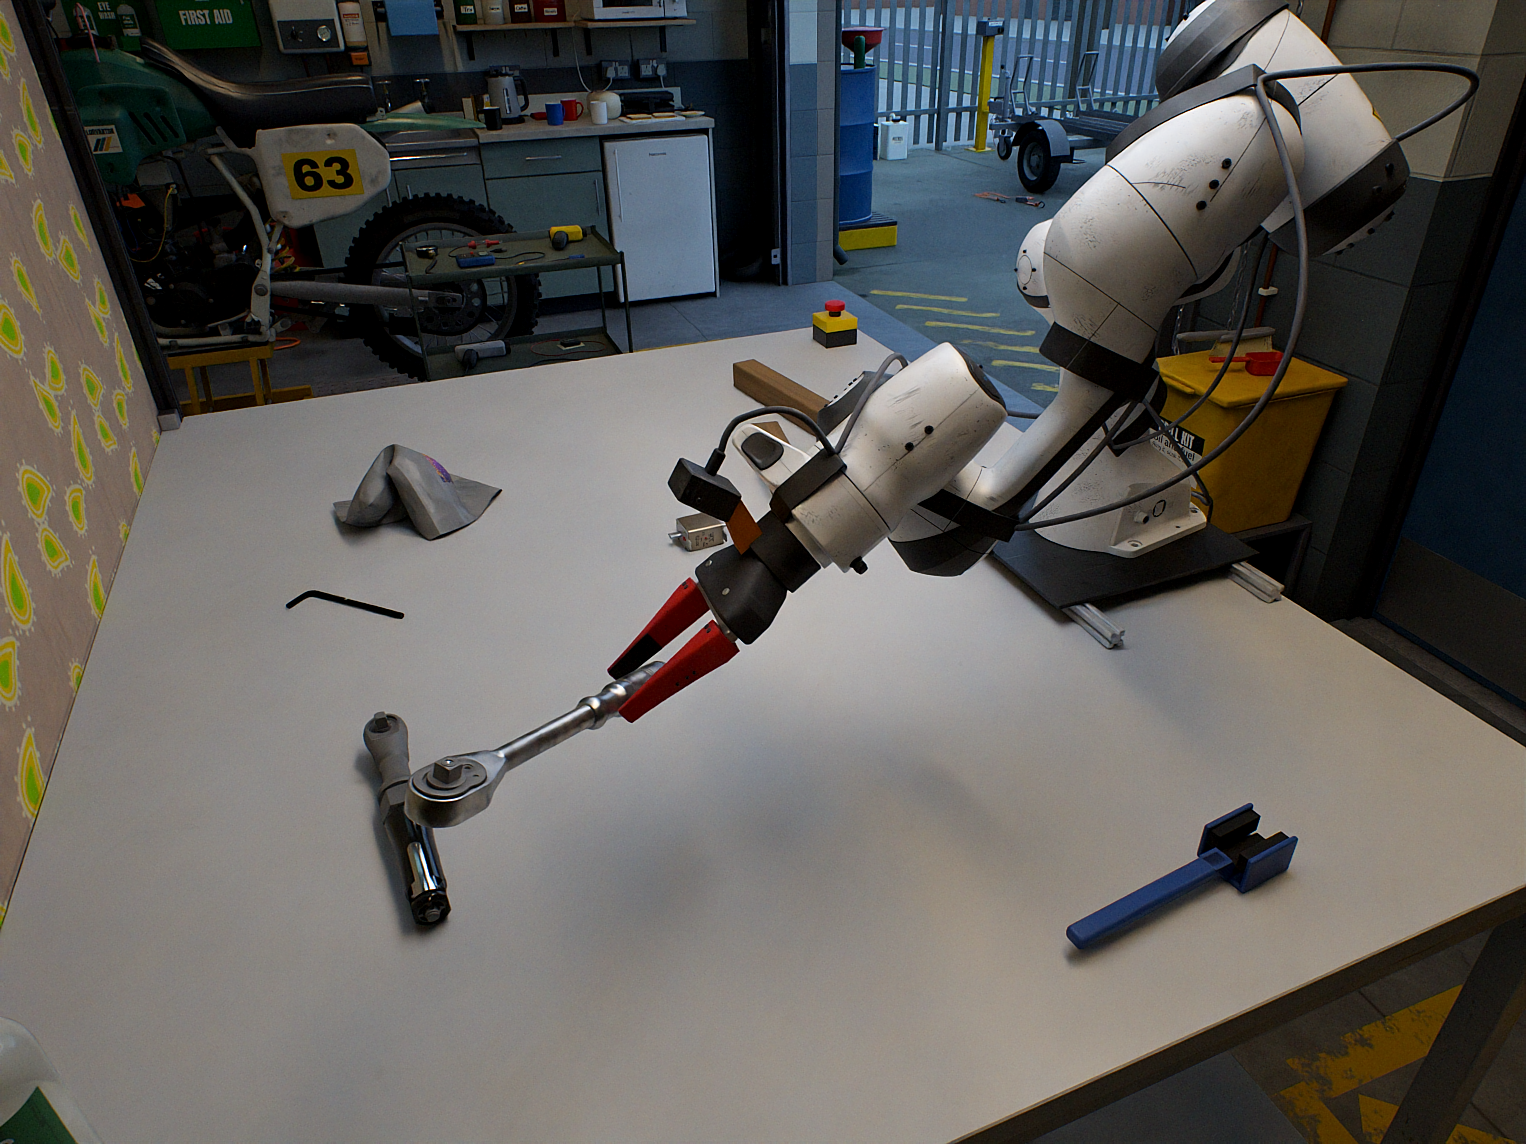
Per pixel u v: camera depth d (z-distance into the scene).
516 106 4.885
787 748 0.955
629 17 4.804
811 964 0.746
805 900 0.798
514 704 1.020
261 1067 0.682
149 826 0.880
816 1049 0.687
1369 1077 1.567
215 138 4.766
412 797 0.565
